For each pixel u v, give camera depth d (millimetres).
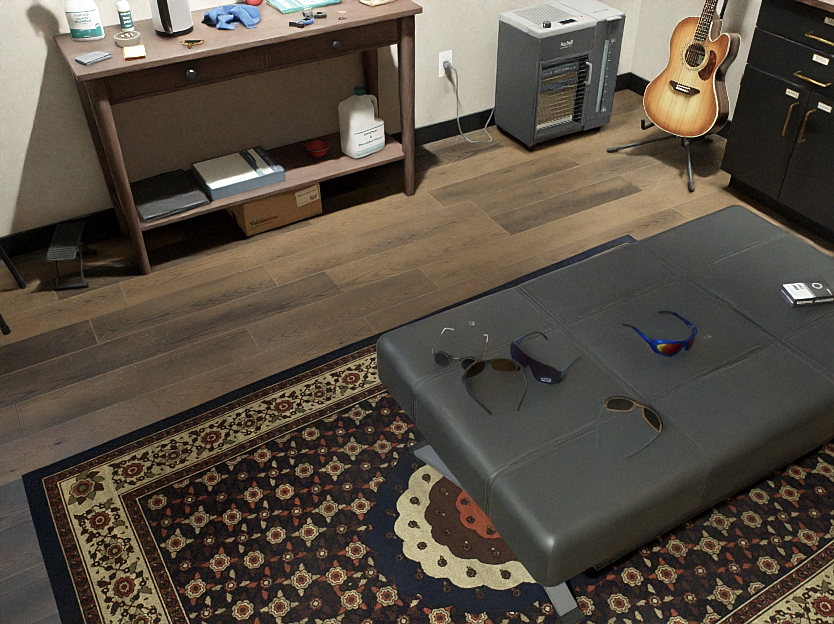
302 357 2621
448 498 2154
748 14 3496
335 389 2492
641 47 4121
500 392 1841
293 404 2442
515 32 3491
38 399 2484
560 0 3766
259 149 3254
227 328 2744
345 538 2058
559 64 3592
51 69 2823
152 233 3226
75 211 3146
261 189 3094
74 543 2058
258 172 3101
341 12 2897
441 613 1889
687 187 3455
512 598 1917
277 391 2488
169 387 2518
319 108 3439
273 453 2288
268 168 3144
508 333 2008
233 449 2303
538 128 3721
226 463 2262
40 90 2842
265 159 3185
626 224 3229
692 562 1988
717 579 1950
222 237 3195
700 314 2057
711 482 1711
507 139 3839
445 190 3464
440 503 2141
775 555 2000
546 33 3369
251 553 2026
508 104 3716
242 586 1952
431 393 1846
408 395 1923
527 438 1729
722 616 1873
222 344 2678
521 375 1885
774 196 3188
